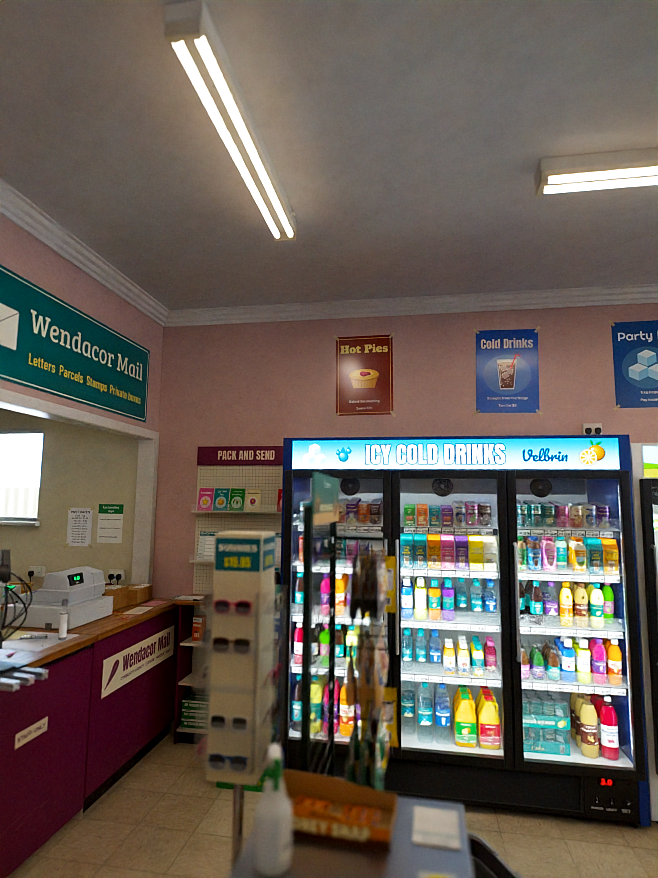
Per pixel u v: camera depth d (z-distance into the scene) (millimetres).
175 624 3719
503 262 3203
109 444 4128
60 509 4136
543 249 3034
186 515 3950
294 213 2630
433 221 2748
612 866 2386
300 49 1715
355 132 2096
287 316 3967
